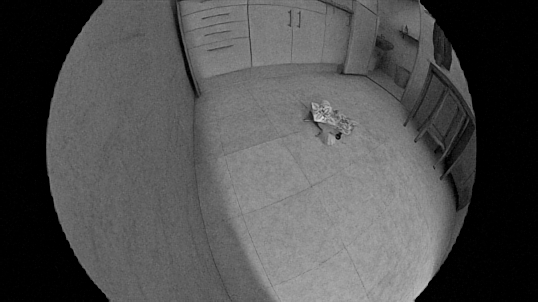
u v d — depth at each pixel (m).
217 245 0.387
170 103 0.467
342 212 0.439
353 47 1.050
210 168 0.600
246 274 0.319
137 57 0.204
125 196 0.134
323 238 0.386
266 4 0.627
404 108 0.990
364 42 1.003
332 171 0.563
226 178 0.567
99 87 0.086
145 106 0.266
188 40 0.668
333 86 1.127
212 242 0.393
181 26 0.559
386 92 1.209
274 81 1.164
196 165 0.612
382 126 0.757
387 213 0.387
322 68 1.327
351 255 0.318
